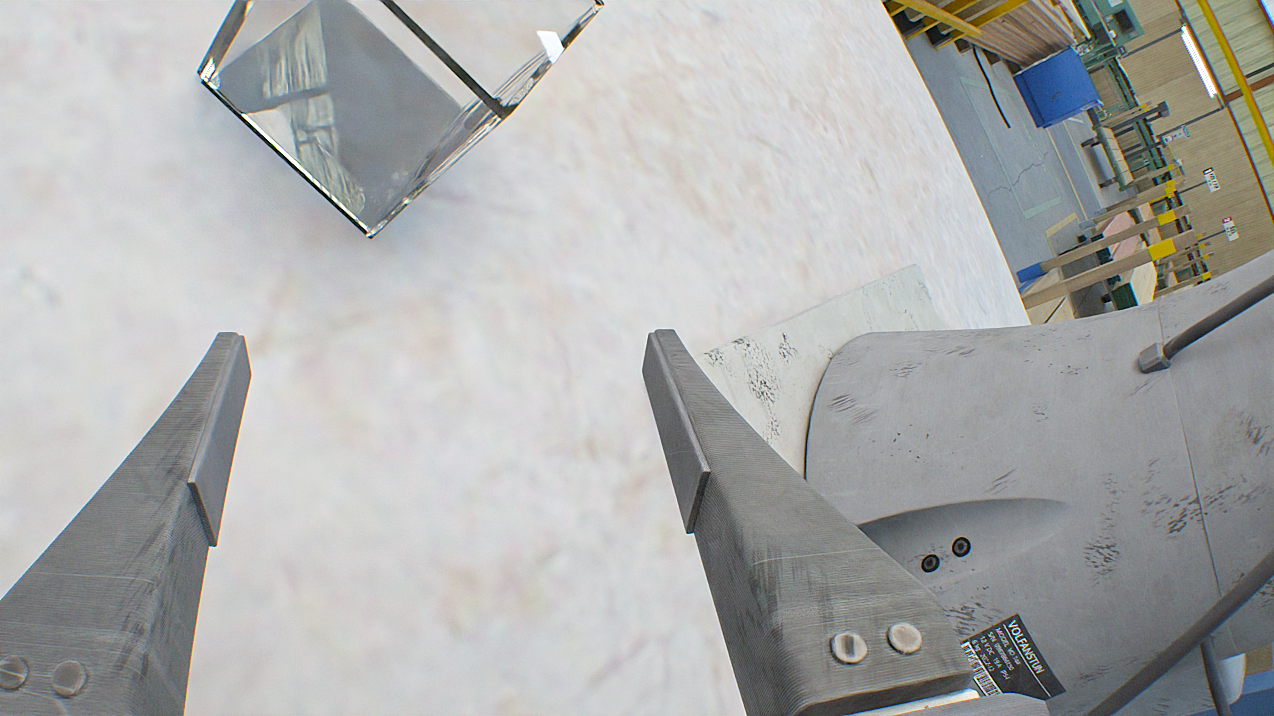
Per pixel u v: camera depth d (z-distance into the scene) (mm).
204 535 100
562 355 290
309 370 218
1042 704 76
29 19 177
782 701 85
